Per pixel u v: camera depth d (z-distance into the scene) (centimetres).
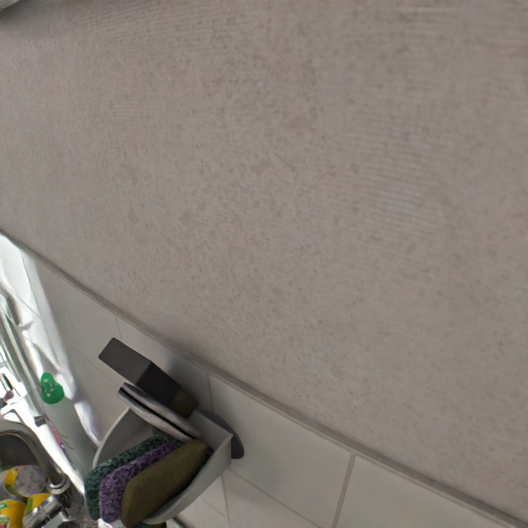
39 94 37.1
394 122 17.4
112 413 61.2
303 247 23.7
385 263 20.7
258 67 20.5
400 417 24.2
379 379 24.0
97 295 45.8
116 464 29.9
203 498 51.9
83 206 39.5
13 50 37.6
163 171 29.0
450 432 22.1
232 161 24.4
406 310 20.9
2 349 98.3
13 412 89.7
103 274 42.6
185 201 28.7
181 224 30.1
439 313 19.7
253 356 31.1
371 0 15.5
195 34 22.1
